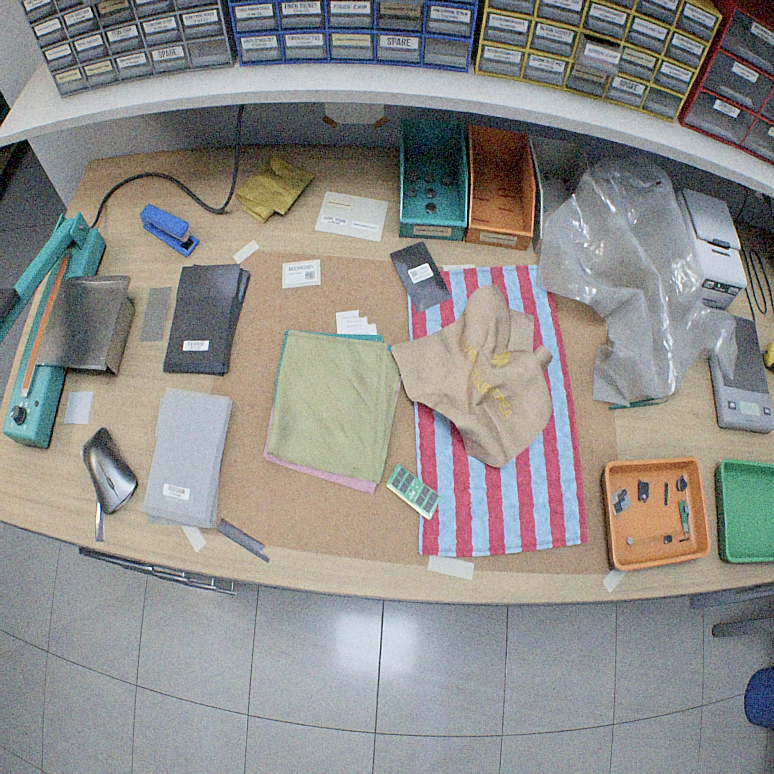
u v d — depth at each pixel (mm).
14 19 523
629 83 479
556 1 415
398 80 508
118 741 1209
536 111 497
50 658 1285
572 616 1365
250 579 562
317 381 637
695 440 619
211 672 1311
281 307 691
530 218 698
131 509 588
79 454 613
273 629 1363
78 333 618
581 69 481
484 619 1373
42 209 1978
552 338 670
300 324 682
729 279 618
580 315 689
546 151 745
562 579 559
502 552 568
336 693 1299
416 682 1311
